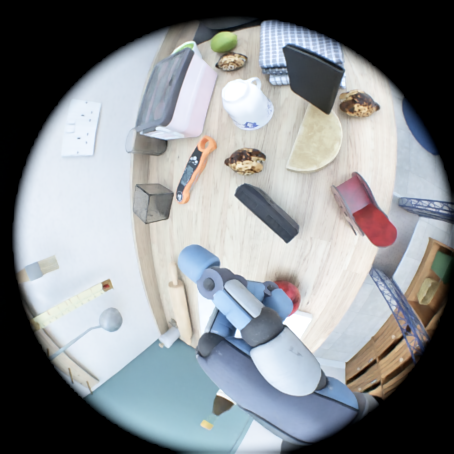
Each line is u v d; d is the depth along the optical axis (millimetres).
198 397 349
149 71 214
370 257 193
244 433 214
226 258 332
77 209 227
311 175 211
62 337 171
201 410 296
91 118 168
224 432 216
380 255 682
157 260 472
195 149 272
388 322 785
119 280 382
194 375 443
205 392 375
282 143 215
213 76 200
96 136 208
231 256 324
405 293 698
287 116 194
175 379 405
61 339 165
